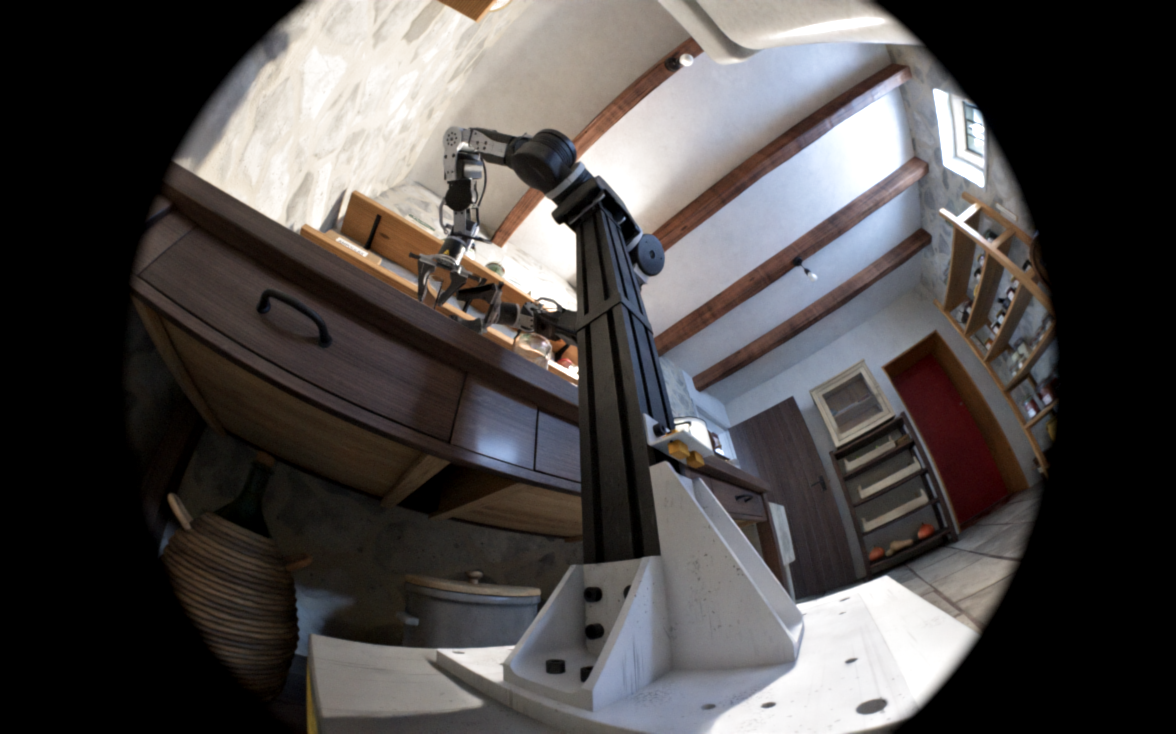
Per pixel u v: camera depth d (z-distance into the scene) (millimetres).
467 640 309
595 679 76
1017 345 728
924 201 1215
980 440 1239
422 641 295
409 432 309
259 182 324
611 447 212
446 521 766
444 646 293
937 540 1136
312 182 544
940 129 612
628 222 568
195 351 175
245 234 187
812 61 788
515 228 1617
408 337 357
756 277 1978
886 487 1561
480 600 354
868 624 71
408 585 366
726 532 173
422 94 768
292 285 253
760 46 98
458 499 602
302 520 467
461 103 1099
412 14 323
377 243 983
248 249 203
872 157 1153
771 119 1151
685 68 992
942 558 819
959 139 556
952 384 1655
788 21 57
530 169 458
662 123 1261
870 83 715
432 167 1366
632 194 1616
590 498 201
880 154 1113
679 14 113
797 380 2898
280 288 239
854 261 1873
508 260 1704
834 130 1097
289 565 257
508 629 352
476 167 533
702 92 1092
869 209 1352
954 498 1306
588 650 132
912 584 788
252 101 163
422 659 119
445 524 758
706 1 81
